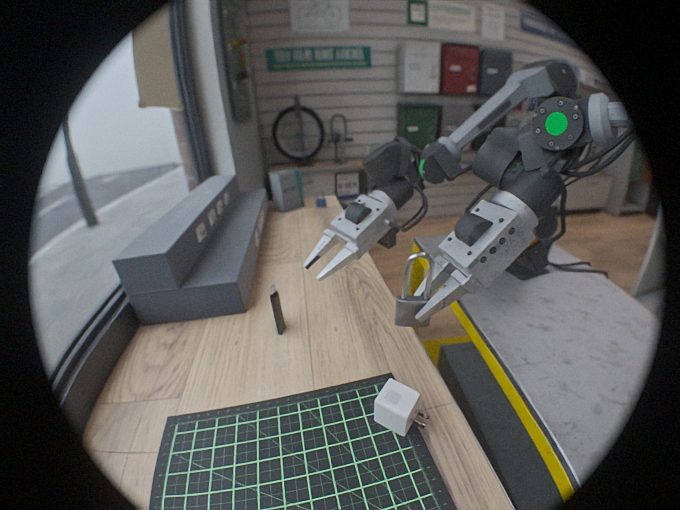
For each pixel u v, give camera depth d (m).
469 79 2.071
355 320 0.480
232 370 0.393
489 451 0.572
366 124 2.240
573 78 0.398
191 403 0.344
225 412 0.330
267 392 0.359
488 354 0.451
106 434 0.294
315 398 0.347
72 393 0.292
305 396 0.350
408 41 1.874
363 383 0.364
